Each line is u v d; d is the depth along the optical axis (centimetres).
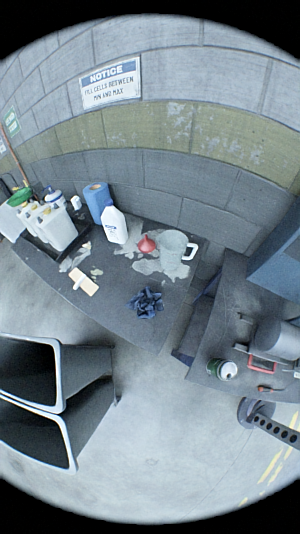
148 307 47.1
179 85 18.8
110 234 63.4
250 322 44.1
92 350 66.1
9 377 35.1
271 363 35.6
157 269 59.9
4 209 114.5
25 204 58.6
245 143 26.7
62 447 20.6
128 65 14.3
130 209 78.3
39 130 44.0
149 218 78.3
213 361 35.6
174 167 46.4
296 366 31.3
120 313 49.9
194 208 58.5
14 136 48.8
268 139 21.5
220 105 20.4
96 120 36.8
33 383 40.2
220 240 65.6
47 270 60.3
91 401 45.8
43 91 21.4
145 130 36.9
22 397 24.2
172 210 65.5
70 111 33.3
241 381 34.1
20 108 27.9
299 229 26.2
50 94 23.7
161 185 56.4
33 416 34.4
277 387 29.4
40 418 35.4
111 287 55.6
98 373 64.5
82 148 51.8
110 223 56.6
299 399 22.8
